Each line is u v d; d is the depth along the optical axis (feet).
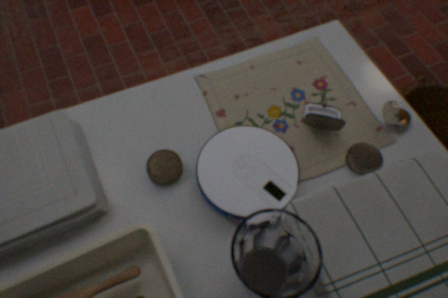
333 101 1.957
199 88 1.982
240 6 6.568
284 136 1.852
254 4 6.586
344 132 1.869
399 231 1.521
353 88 1.998
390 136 1.863
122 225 1.626
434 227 1.534
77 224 1.610
